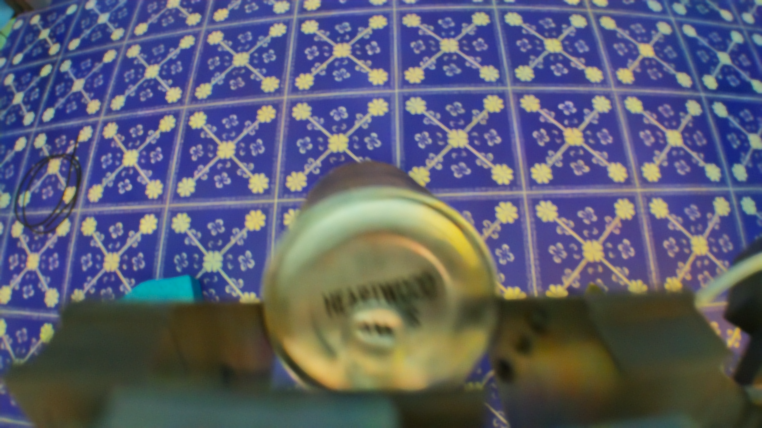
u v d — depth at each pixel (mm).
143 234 458
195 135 494
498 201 444
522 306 116
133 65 540
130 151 495
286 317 140
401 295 142
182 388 58
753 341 184
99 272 447
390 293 141
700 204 428
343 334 141
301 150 477
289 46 526
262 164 475
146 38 555
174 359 76
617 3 524
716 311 390
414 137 473
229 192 467
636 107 470
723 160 442
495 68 496
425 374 148
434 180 456
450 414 58
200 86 517
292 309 139
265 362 140
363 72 505
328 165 469
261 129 489
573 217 433
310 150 476
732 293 200
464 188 451
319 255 136
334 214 134
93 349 68
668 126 460
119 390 57
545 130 467
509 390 126
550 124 469
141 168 485
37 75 558
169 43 547
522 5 527
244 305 120
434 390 59
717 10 517
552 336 94
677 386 67
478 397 58
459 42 511
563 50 500
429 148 468
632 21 512
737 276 190
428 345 146
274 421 54
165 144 493
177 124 501
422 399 58
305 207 161
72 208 474
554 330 93
